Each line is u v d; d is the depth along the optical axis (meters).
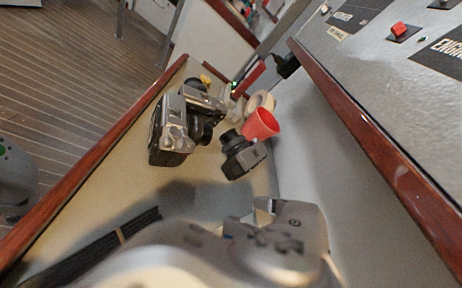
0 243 0.125
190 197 0.268
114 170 0.218
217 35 1.465
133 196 0.216
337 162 0.353
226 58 1.616
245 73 0.484
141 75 1.547
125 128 0.245
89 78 1.185
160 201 0.235
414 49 0.178
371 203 0.271
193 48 1.569
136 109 0.272
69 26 1.321
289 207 0.132
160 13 2.102
